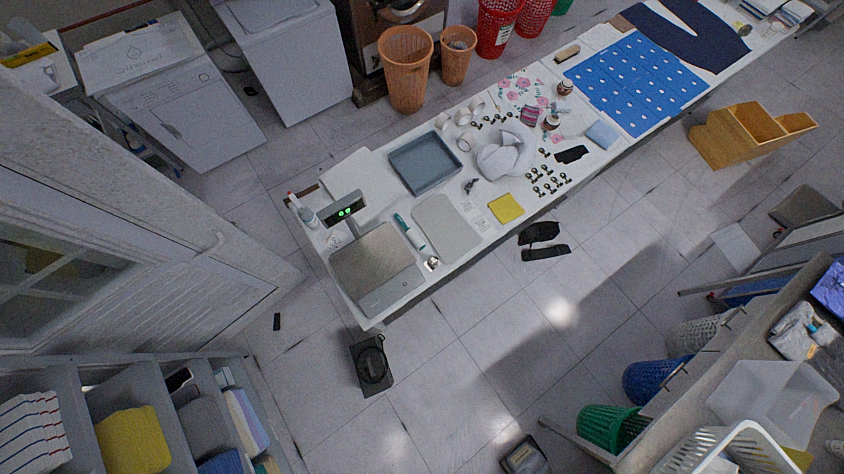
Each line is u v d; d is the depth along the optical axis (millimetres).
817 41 3301
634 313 2222
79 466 886
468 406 1985
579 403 2006
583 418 1966
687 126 2846
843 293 1376
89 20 2434
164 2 2637
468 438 1921
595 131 1697
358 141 2700
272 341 2097
